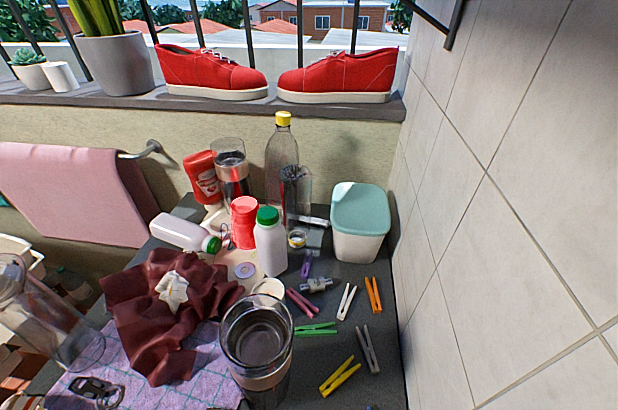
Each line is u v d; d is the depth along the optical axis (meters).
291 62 2.031
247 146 0.719
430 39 0.450
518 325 0.183
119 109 0.707
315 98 0.601
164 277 0.489
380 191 0.609
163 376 0.391
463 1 0.316
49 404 0.386
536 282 0.171
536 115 0.184
